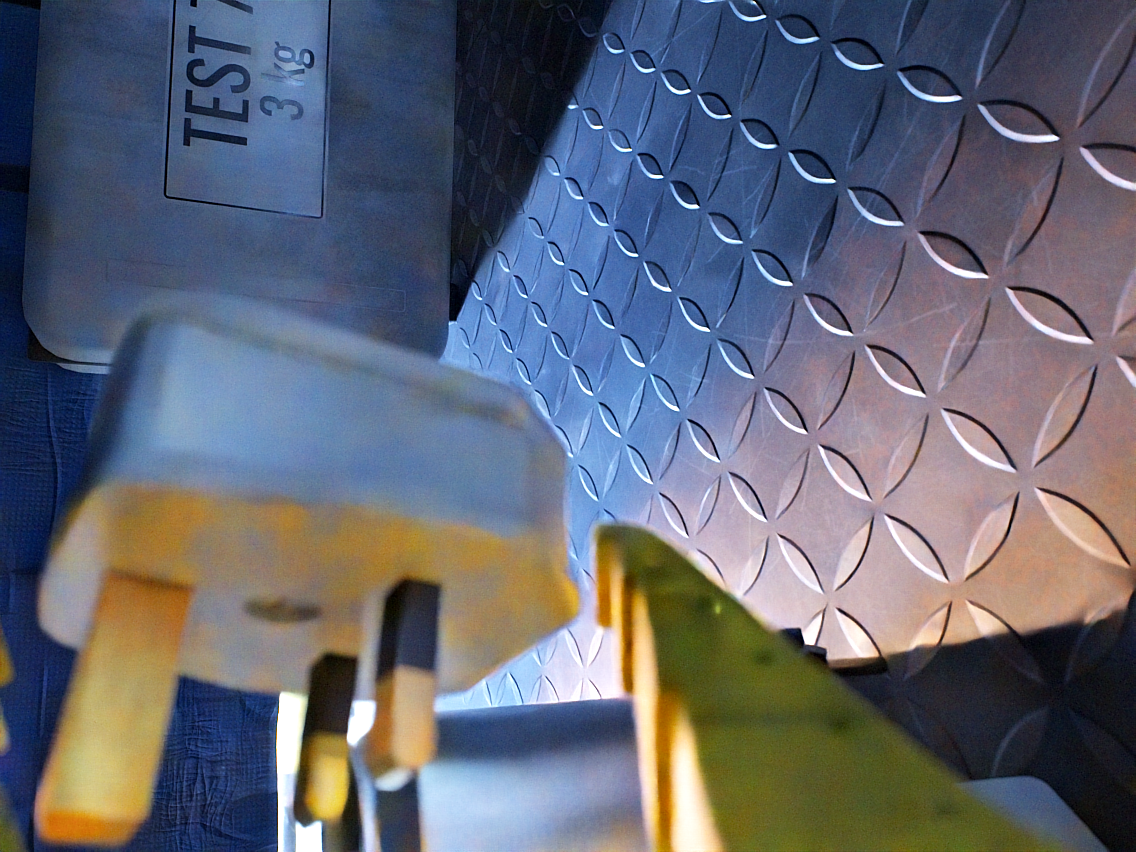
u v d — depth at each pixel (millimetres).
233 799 903
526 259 615
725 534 393
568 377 545
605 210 511
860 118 329
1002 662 265
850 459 326
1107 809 235
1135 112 237
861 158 328
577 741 277
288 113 671
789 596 353
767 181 378
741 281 391
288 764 2125
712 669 73
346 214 684
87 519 78
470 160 733
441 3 728
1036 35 265
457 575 88
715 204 412
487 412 97
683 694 70
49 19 622
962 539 280
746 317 386
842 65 339
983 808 56
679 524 426
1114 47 243
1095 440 243
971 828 54
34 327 615
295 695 115
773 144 375
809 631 341
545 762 268
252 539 82
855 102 332
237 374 85
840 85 340
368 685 114
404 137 706
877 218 319
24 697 849
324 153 680
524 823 256
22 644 858
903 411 304
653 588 86
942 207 293
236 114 657
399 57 709
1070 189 253
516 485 95
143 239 627
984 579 272
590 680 501
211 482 75
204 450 79
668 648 76
